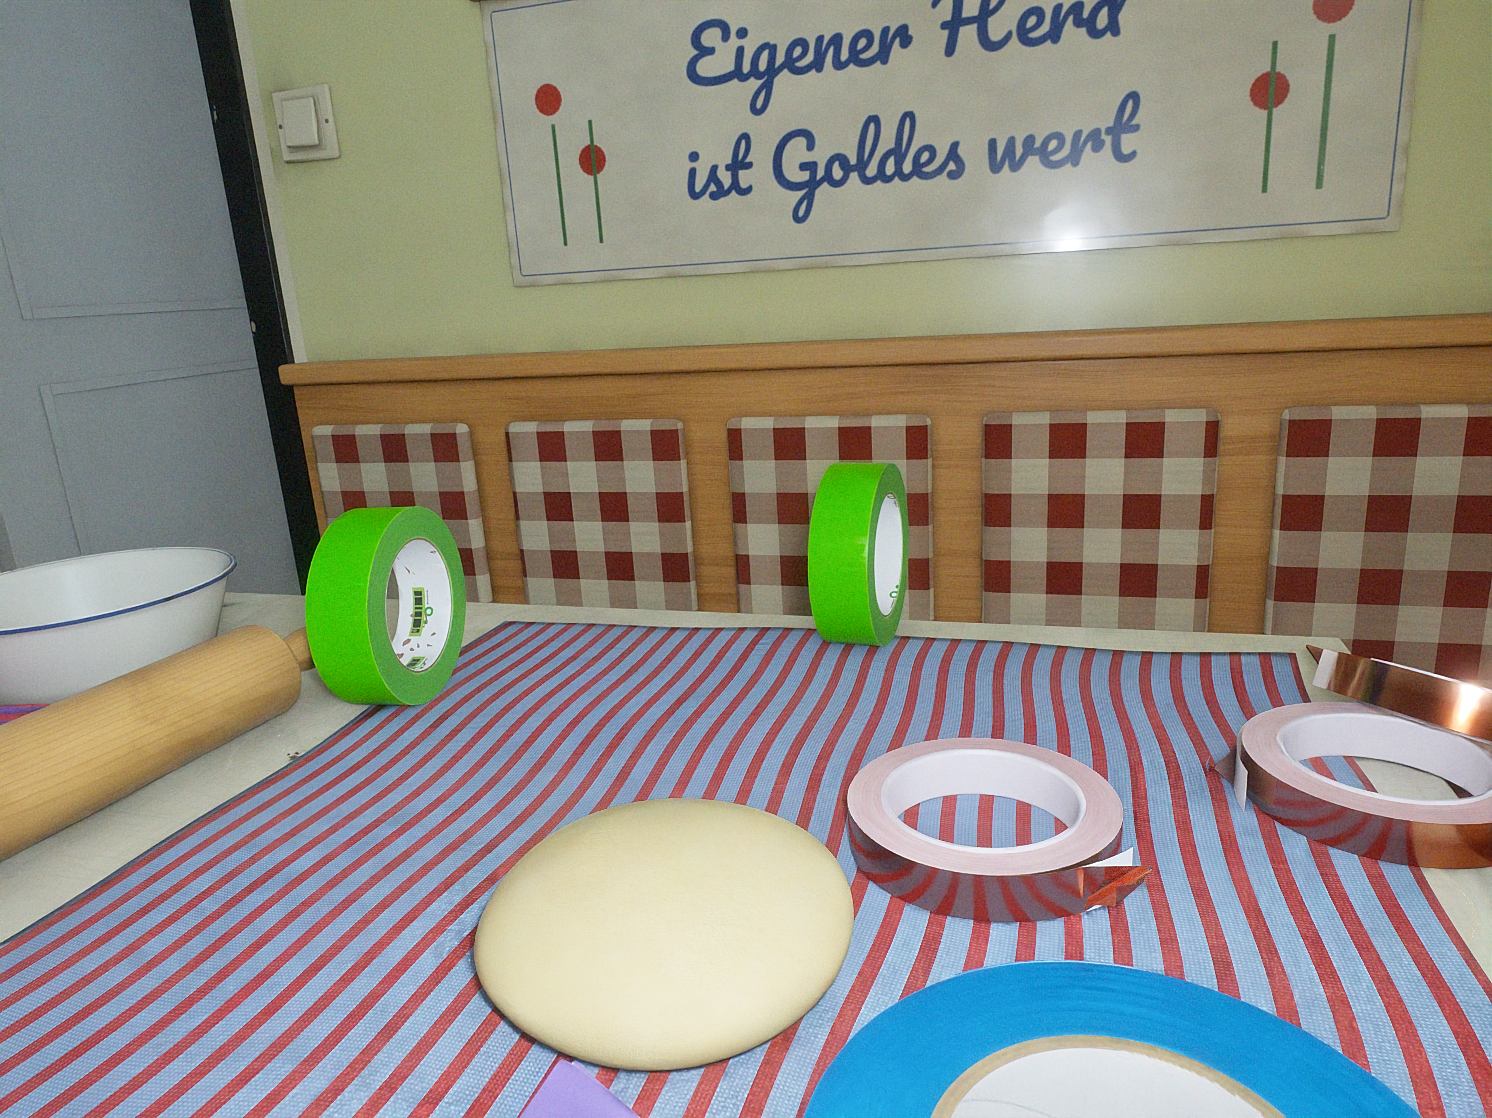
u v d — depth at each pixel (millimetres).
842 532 576
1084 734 498
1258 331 896
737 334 1092
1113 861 360
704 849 335
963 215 989
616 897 317
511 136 1100
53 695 608
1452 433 868
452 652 615
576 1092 249
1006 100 951
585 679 607
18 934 386
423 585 617
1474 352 866
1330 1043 295
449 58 1100
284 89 1164
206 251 2216
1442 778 439
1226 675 555
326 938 373
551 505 1144
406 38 1108
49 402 1857
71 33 1896
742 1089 292
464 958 357
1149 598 980
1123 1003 250
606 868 330
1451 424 866
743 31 1001
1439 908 351
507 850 425
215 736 523
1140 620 988
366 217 1182
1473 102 852
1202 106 906
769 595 1096
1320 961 329
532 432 1125
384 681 537
